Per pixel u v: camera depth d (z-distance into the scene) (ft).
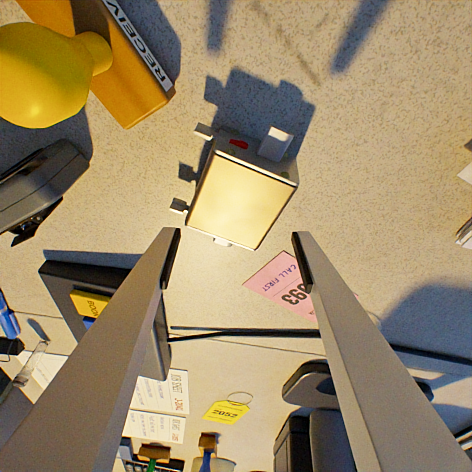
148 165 0.567
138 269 0.322
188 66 0.450
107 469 0.190
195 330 0.947
